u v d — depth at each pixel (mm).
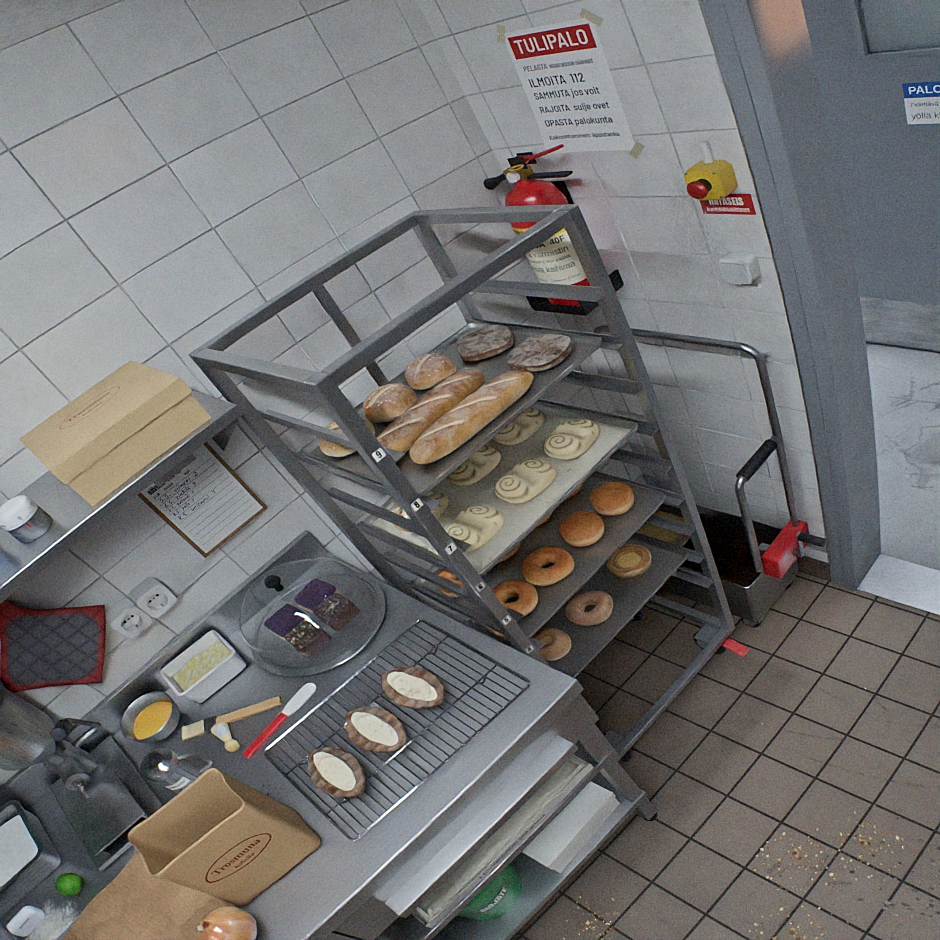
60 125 1019
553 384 1236
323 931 934
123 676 1382
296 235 1348
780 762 1710
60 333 1131
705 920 1469
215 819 1017
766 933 1399
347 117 1328
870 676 1795
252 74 1182
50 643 1231
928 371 2591
